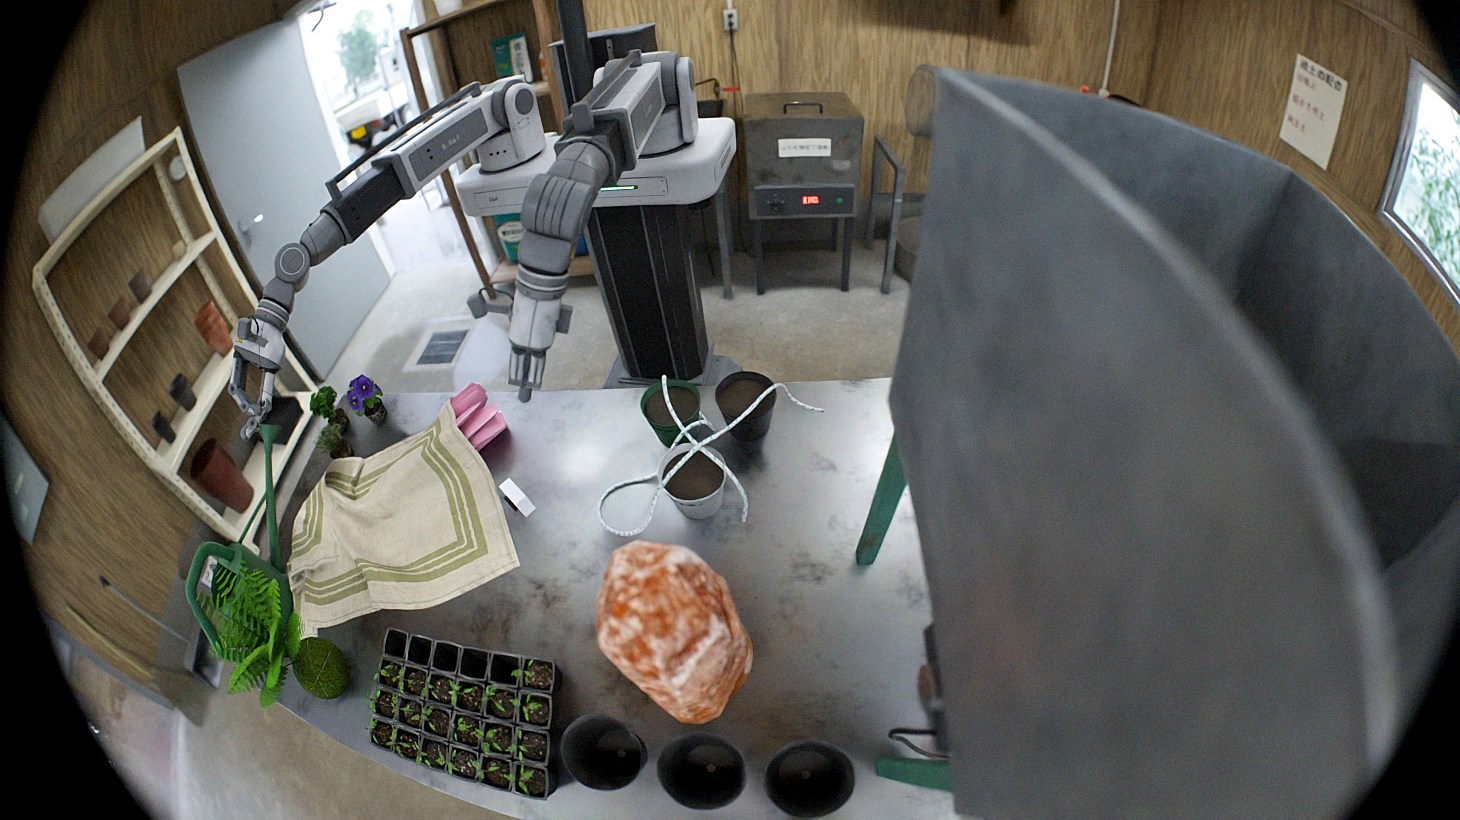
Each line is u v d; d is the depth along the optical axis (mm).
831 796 354
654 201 847
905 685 464
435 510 651
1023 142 145
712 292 2343
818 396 796
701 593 365
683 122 798
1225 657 53
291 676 394
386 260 2703
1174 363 86
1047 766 108
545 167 841
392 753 360
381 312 2472
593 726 411
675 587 348
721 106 2047
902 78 1979
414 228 3317
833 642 514
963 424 231
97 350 484
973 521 214
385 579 525
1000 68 1885
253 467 1480
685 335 1425
